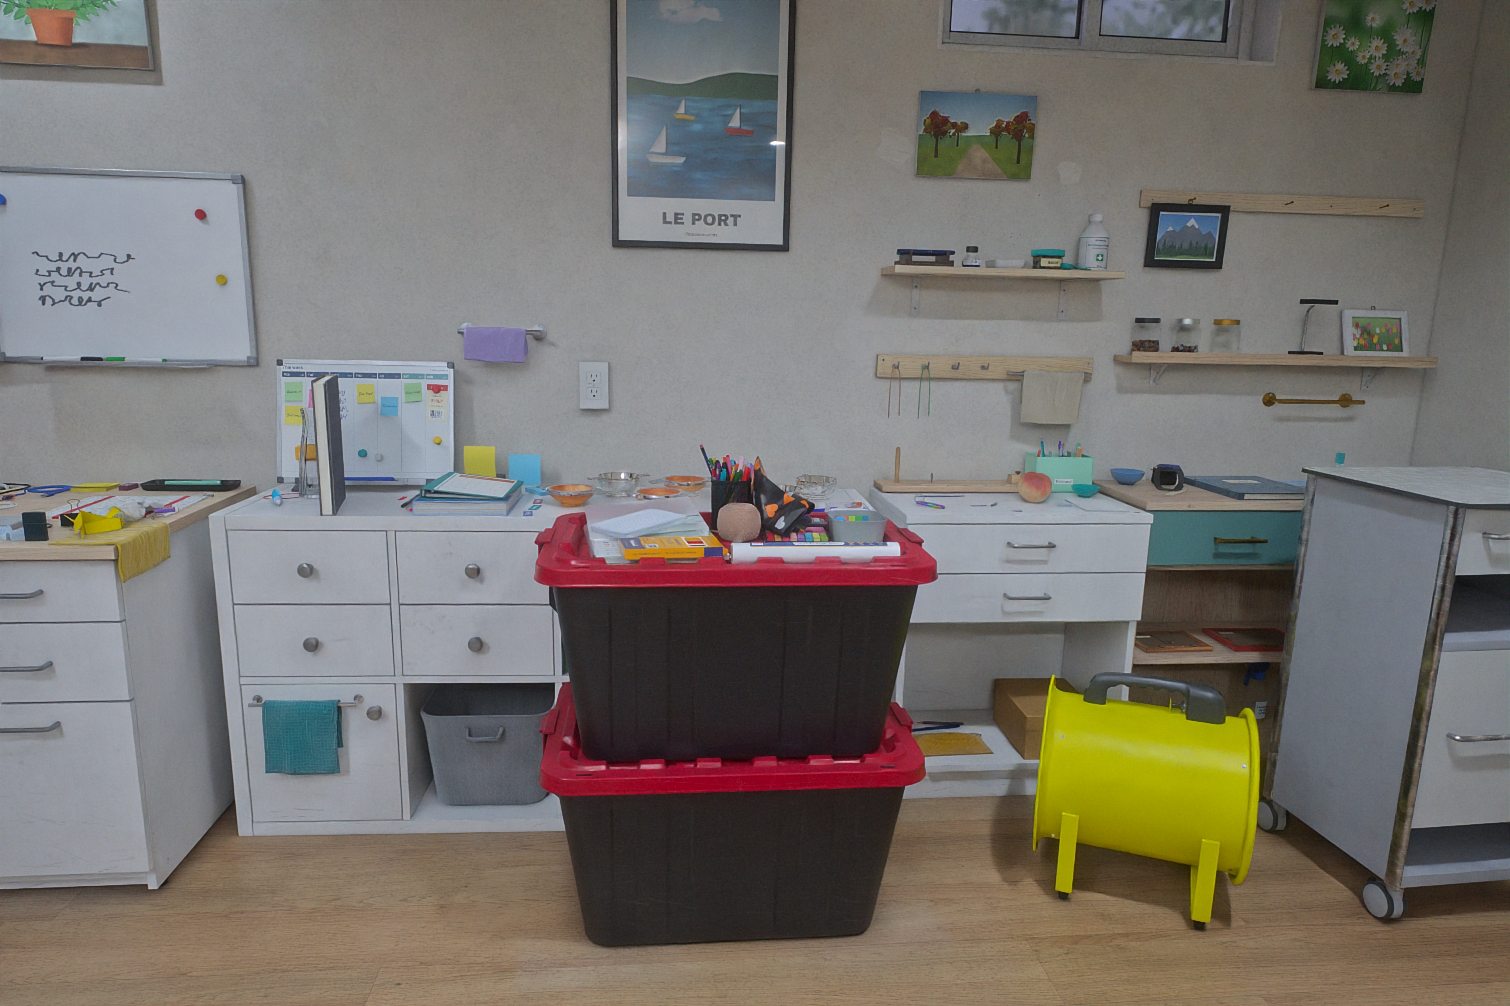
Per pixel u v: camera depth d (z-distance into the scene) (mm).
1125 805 1924
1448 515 1790
